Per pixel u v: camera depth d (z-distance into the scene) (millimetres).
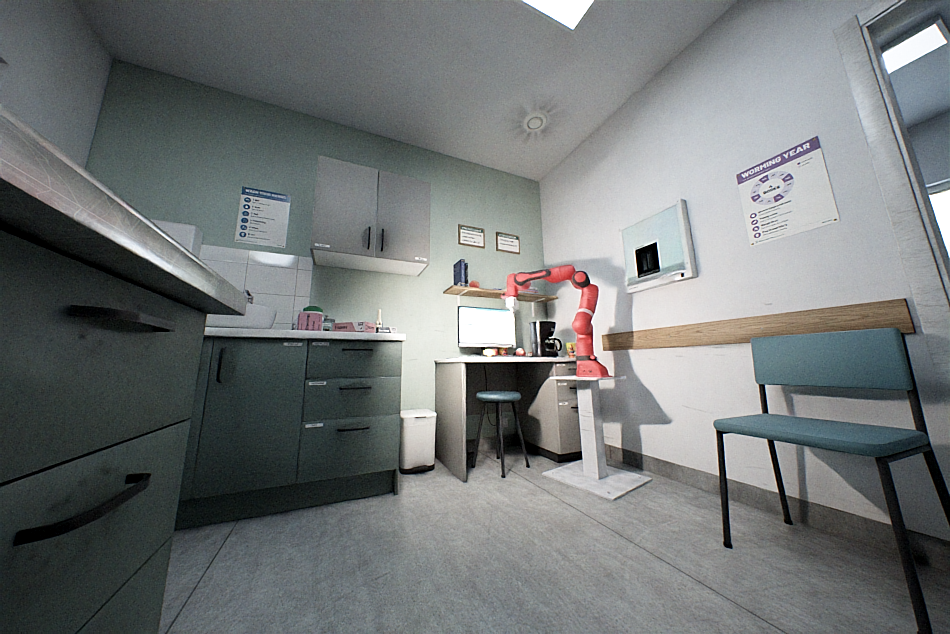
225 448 1336
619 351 2176
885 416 1111
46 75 1498
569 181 2785
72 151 1666
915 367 1060
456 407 1924
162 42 1812
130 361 406
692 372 1722
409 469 1916
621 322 2176
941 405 1010
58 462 309
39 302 278
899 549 787
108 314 327
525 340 2797
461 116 2373
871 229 1168
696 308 1724
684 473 1721
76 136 1684
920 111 2371
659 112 2008
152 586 496
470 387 2411
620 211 2245
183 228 1781
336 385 1561
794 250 1364
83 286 324
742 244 1543
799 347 1247
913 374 1007
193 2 1616
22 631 283
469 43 1836
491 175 2979
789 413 1345
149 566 483
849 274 1211
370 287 2302
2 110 184
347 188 2031
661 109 1997
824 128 1301
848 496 1178
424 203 2250
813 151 1326
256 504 1392
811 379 1198
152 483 476
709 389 1638
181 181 1931
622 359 2149
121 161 1826
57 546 314
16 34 1354
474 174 2896
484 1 1625
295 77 2040
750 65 1560
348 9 1655
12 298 255
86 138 1748
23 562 279
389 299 2345
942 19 1733
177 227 1770
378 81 2075
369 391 1621
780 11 1463
